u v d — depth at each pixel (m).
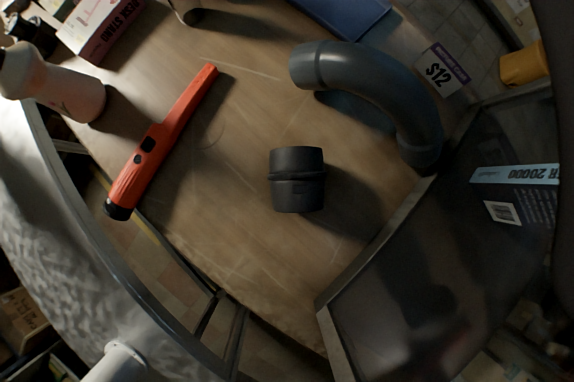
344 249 0.259
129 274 0.358
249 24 0.224
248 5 0.221
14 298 0.652
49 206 0.295
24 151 0.277
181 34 0.219
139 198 0.224
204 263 0.249
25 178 0.283
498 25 1.131
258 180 0.244
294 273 0.258
